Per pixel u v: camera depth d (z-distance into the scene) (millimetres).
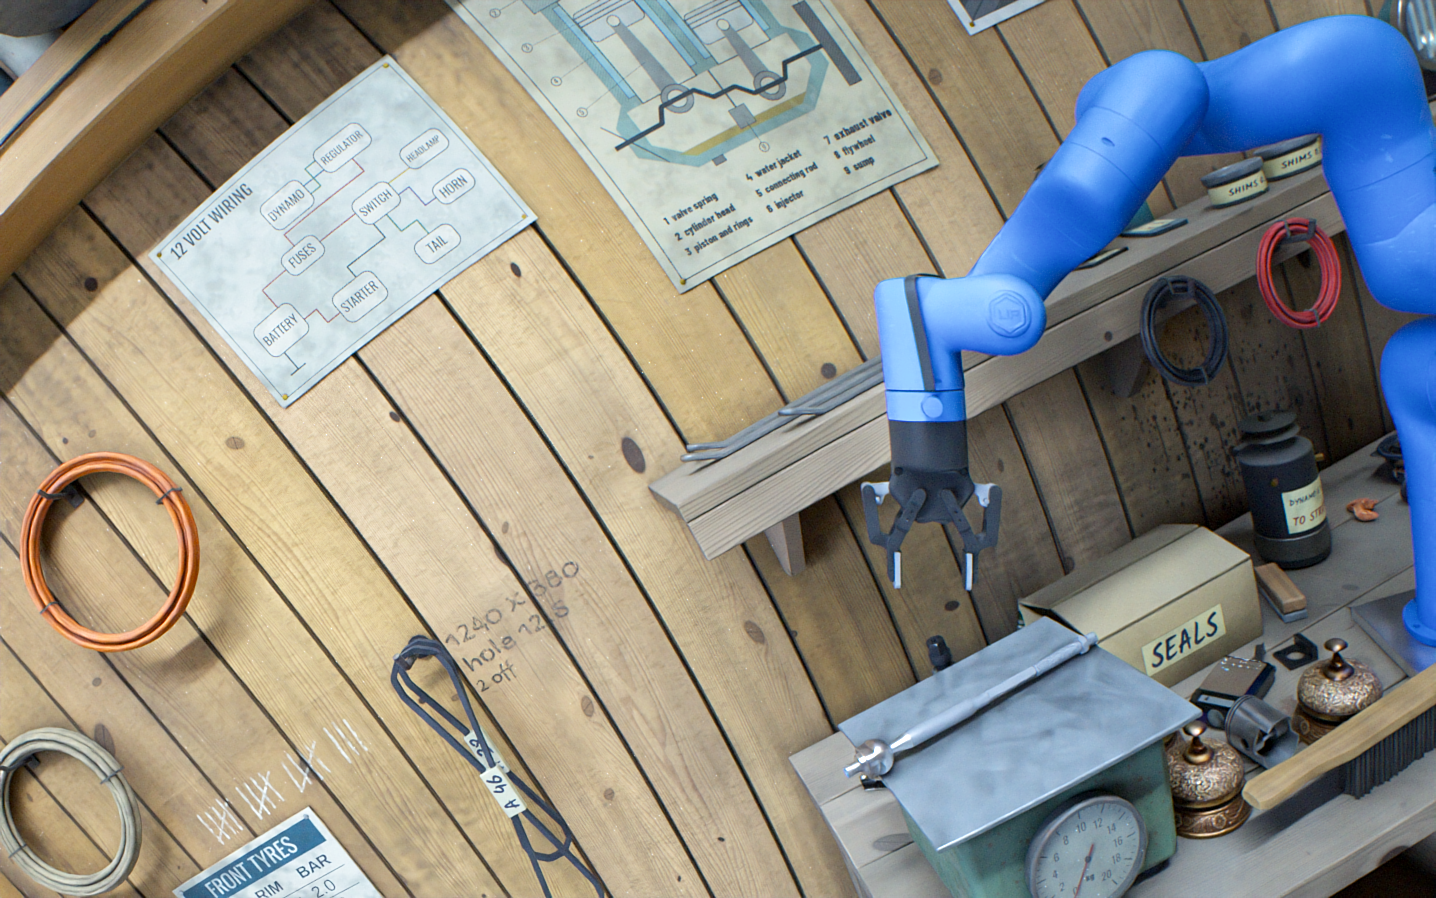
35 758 1403
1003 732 584
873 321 761
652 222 766
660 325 841
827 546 941
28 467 1111
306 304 914
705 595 1023
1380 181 199
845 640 1004
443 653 1111
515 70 685
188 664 1249
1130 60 261
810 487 730
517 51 668
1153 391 664
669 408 899
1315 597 519
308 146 789
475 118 735
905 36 522
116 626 1235
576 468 971
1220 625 579
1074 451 756
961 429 535
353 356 948
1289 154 337
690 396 883
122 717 1326
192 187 844
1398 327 437
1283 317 403
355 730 1255
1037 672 584
